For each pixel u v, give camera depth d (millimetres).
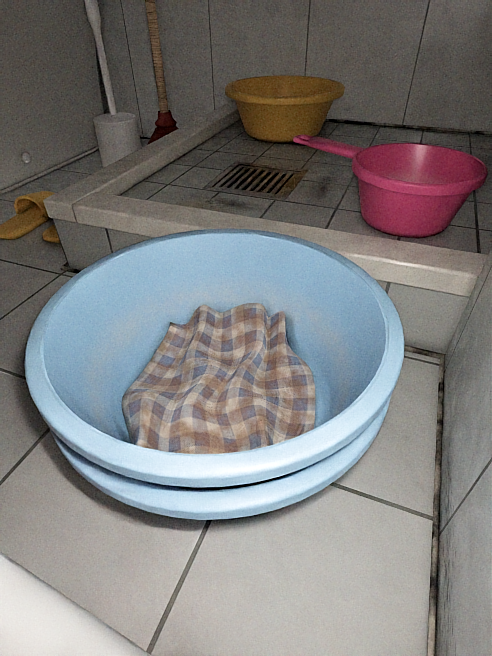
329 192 676
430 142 880
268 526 347
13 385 476
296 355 438
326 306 409
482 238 547
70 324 353
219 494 255
